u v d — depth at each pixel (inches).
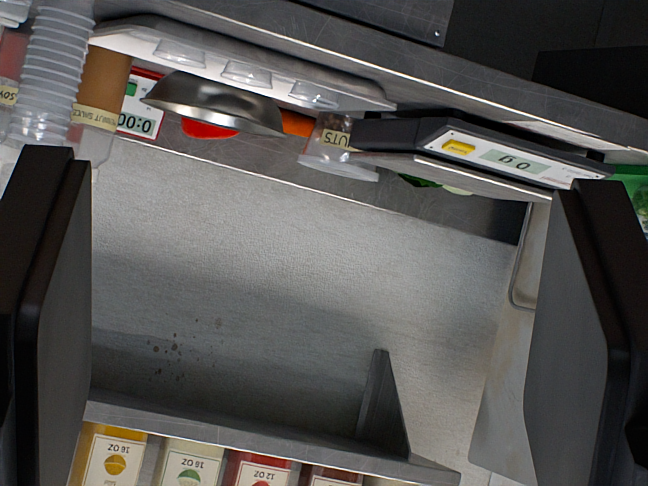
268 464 92.45
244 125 84.60
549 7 105.09
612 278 5.91
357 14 66.20
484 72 68.57
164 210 94.92
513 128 75.01
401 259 102.01
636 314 5.67
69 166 6.60
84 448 88.37
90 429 88.25
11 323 5.39
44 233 6.03
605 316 5.74
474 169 78.12
